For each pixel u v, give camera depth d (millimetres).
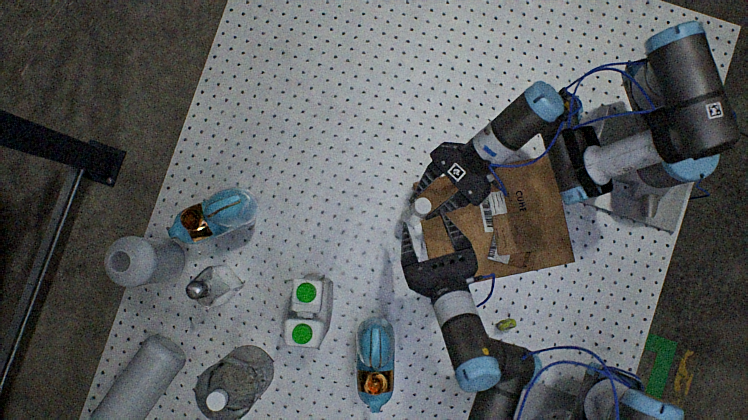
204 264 1245
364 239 1248
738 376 1975
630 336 1236
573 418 1058
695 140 835
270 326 1238
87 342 1982
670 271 1995
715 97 824
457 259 1010
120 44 2041
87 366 1977
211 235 1139
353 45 1272
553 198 1249
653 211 1185
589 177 975
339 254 1246
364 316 1239
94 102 2029
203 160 1258
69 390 1973
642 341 1236
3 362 1819
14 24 2045
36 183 2013
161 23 2045
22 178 2014
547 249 1243
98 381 1231
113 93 2031
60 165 2017
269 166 1257
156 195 2011
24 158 2018
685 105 836
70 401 1971
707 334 1983
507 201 1249
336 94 1266
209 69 1271
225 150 1259
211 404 966
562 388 1230
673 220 1237
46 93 2031
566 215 1251
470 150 1015
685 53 829
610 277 1243
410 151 1259
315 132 1262
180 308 1240
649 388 1971
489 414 940
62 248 2000
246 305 1240
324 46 1272
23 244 2001
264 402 1229
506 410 940
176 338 1236
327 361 1233
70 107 2028
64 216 1878
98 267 1997
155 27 2045
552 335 1236
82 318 1987
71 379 1975
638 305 1240
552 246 1243
